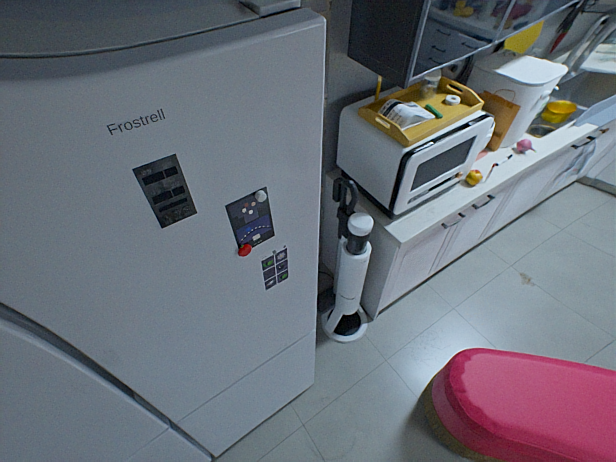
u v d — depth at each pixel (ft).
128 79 1.474
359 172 5.528
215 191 2.124
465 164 5.551
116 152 1.634
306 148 2.343
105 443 3.327
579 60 8.243
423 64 4.239
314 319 4.432
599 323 7.442
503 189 6.742
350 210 5.024
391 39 4.151
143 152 1.707
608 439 4.902
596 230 8.993
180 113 1.689
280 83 1.904
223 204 2.232
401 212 5.474
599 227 9.055
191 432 4.429
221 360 3.641
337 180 4.950
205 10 1.871
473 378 5.230
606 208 9.461
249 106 1.883
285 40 1.763
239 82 1.762
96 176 1.654
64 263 1.858
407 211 5.577
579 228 9.037
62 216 1.690
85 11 1.859
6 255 1.685
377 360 6.878
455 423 5.328
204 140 1.857
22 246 1.690
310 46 1.867
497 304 7.660
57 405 2.587
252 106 1.894
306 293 3.804
